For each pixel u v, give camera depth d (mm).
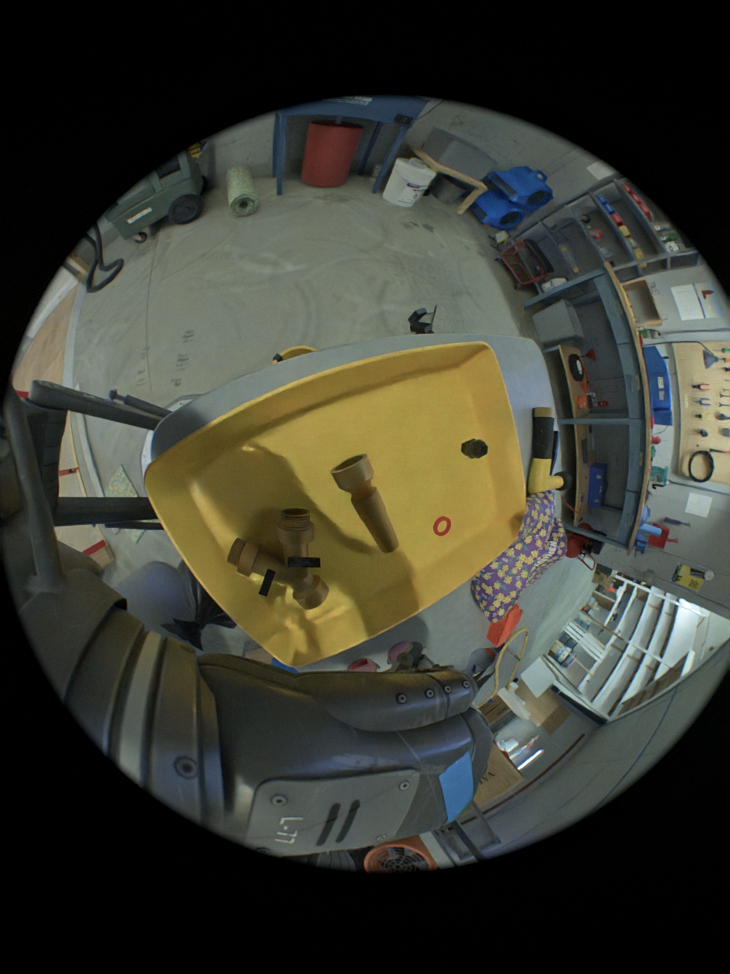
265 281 606
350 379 150
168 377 548
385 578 226
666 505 833
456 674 52
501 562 252
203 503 147
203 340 579
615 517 1488
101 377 332
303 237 580
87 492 385
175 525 108
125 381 430
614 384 1100
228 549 161
